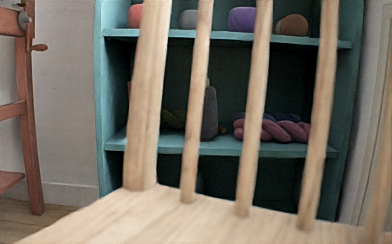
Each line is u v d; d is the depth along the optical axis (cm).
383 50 47.7
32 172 94.5
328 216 74.7
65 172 106.6
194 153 26.1
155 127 28.4
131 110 28.1
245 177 23.8
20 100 89.2
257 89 23.9
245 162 24.0
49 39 96.2
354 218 54.9
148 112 27.7
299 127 76.7
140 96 27.6
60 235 19.8
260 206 100.7
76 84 99.5
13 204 104.2
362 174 54.1
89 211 23.7
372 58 64.4
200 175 91.4
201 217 23.9
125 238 20.3
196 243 20.2
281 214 24.6
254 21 70.9
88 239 19.8
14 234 85.3
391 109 19.7
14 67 98.2
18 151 105.1
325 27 21.9
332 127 76.3
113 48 75.8
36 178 95.9
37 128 103.0
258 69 23.9
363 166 53.9
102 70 67.9
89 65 98.1
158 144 73.2
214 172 104.1
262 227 22.5
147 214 23.9
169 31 65.9
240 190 24.0
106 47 69.8
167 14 28.0
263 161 103.1
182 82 97.4
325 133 21.7
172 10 92.5
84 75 98.9
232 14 72.6
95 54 65.9
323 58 21.9
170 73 96.8
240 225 22.8
